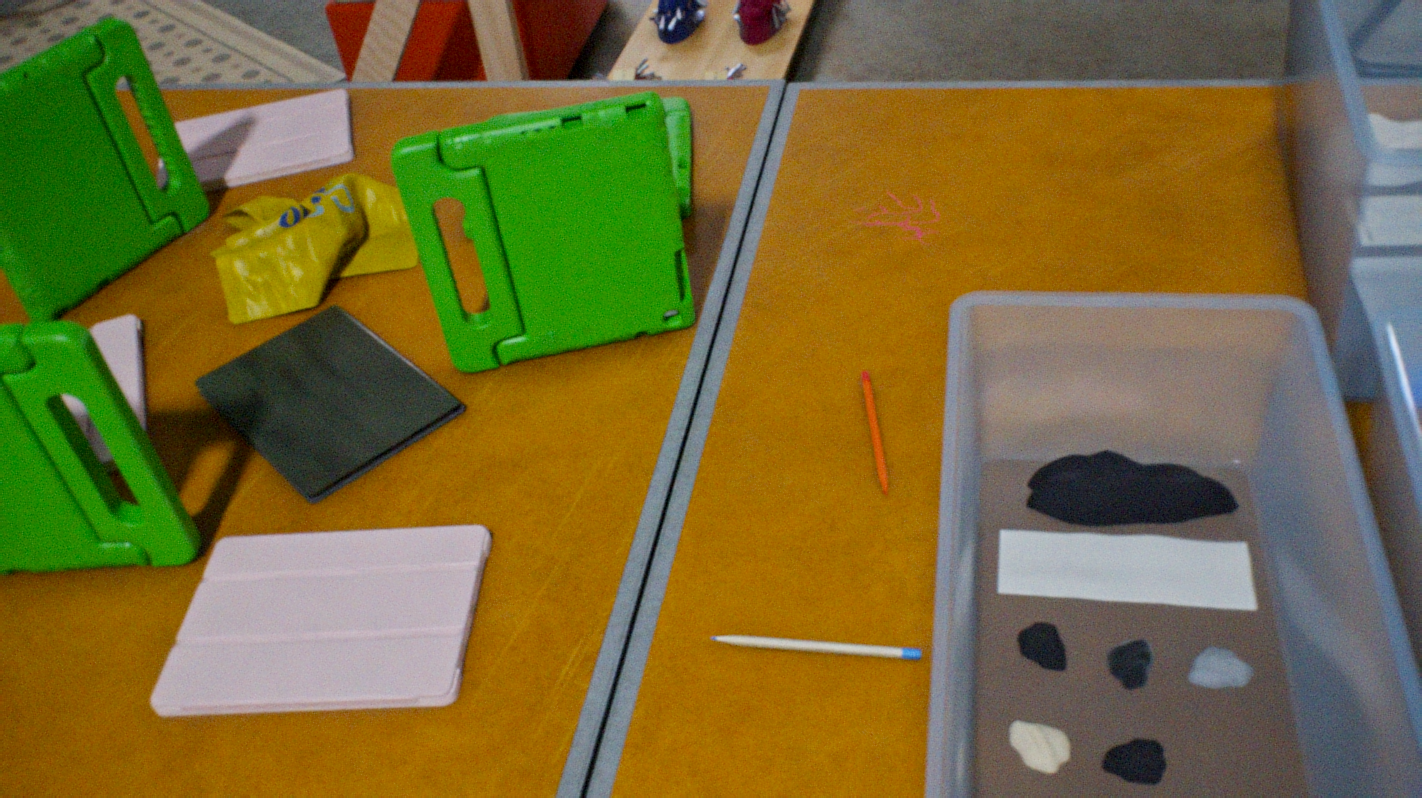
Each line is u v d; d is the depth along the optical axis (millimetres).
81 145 1485
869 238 1487
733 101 1755
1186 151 1554
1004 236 1464
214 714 1078
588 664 1077
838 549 1143
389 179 1694
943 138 1631
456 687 1064
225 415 1359
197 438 1344
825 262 1461
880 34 3824
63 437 1099
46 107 1437
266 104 1853
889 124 1670
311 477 1259
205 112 1888
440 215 1616
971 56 3670
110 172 1526
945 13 3882
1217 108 1619
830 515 1174
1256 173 1506
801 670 1051
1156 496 1108
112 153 1521
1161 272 1387
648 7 4120
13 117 1409
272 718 1068
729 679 1051
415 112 1823
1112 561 1091
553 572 1157
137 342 1460
